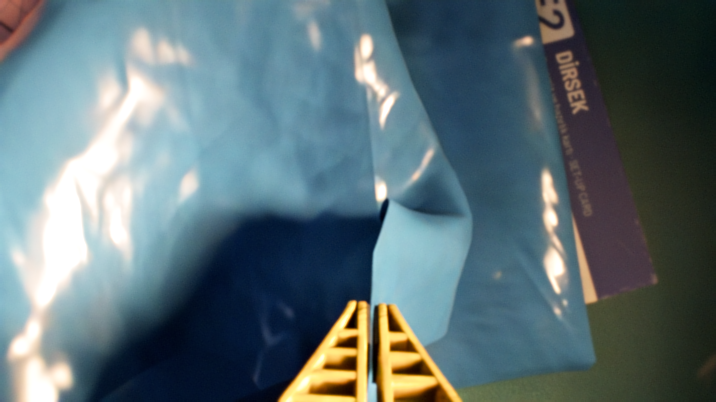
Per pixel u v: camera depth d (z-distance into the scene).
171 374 0.219
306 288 0.229
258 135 0.224
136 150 0.203
